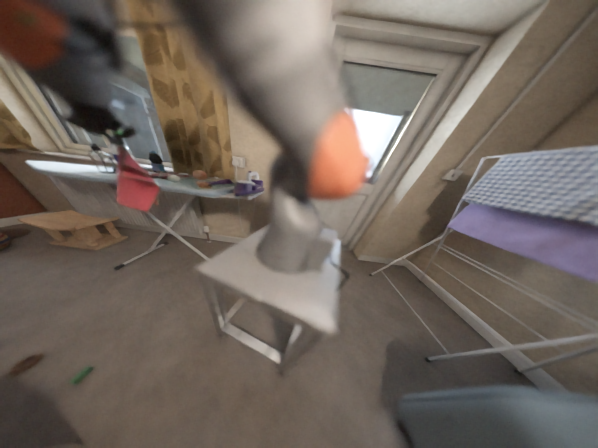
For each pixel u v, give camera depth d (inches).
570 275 23.93
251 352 23.40
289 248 13.80
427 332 30.77
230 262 14.99
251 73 4.67
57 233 39.79
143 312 27.01
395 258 54.17
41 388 17.32
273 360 19.77
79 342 21.76
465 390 12.58
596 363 20.59
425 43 28.40
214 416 17.07
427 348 27.65
